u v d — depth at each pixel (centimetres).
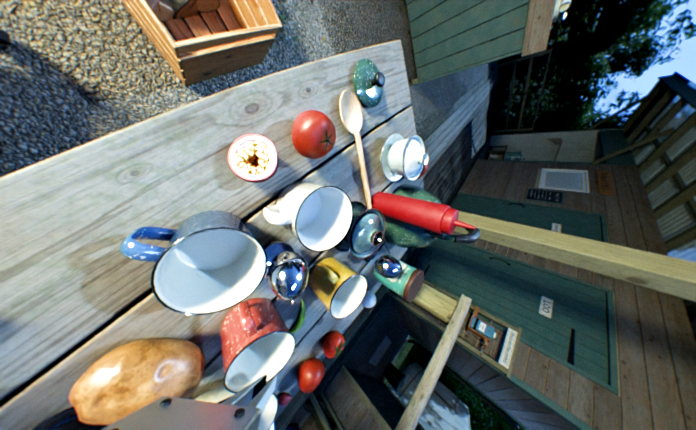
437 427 303.1
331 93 26.0
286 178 24.5
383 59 31.5
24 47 37.4
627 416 100.9
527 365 138.9
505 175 334.4
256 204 22.5
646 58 2195.9
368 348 232.4
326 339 37.6
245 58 62.9
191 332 20.2
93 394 11.9
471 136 334.7
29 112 40.2
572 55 336.5
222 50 50.2
